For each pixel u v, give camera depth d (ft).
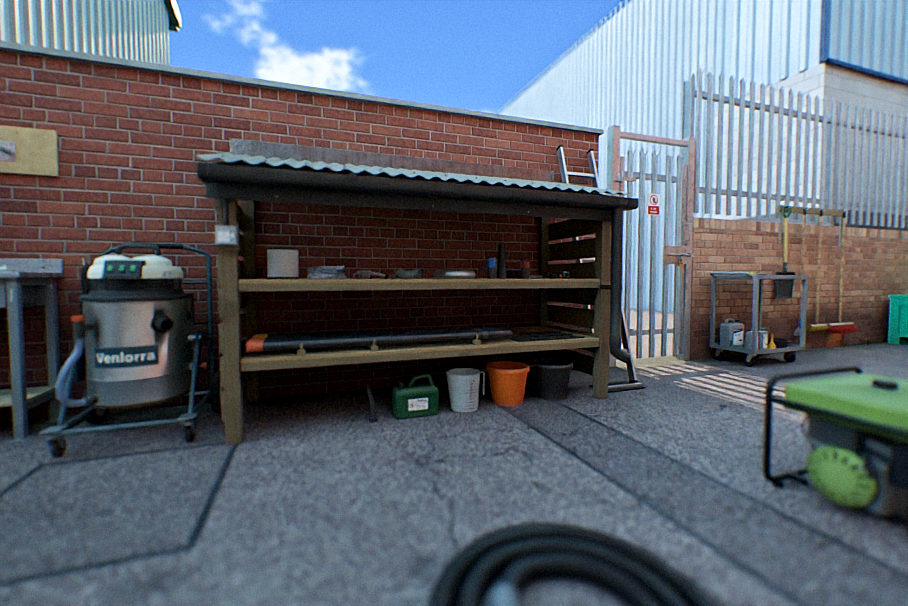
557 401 8.981
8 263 7.601
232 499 5.012
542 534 4.085
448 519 4.590
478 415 8.071
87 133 7.960
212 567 3.832
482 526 4.460
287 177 6.193
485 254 10.901
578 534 4.051
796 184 15.161
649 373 11.608
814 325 15.242
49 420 7.772
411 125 10.086
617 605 3.381
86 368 6.599
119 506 4.861
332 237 9.578
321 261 9.516
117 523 4.523
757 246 14.385
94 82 7.963
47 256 7.836
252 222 8.855
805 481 5.139
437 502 4.939
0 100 7.513
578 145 11.730
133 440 6.846
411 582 3.639
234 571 3.779
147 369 6.601
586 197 8.016
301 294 9.398
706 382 10.598
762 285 14.106
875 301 16.898
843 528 4.415
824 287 15.724
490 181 7.933
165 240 8.467
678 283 13.187
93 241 8.075
